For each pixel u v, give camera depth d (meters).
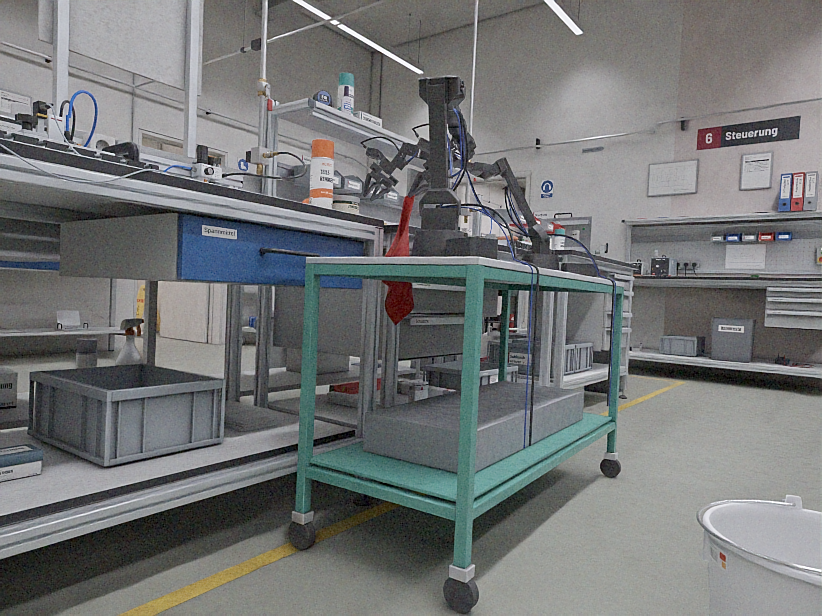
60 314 4.815
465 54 7.159
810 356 5.043
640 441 2.680
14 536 0.982
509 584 1.277
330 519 1.593
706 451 2.555
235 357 2.097
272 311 3.803
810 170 5.057
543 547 1.476
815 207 4.804
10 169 0.960
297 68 7.006
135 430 1.315
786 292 4.553
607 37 6.113
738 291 5.367
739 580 0.849
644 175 5.872
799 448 2.704
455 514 1.158
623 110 6.004
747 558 0.828
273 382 2.518
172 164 1.867
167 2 1.938
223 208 1.272
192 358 5.016
